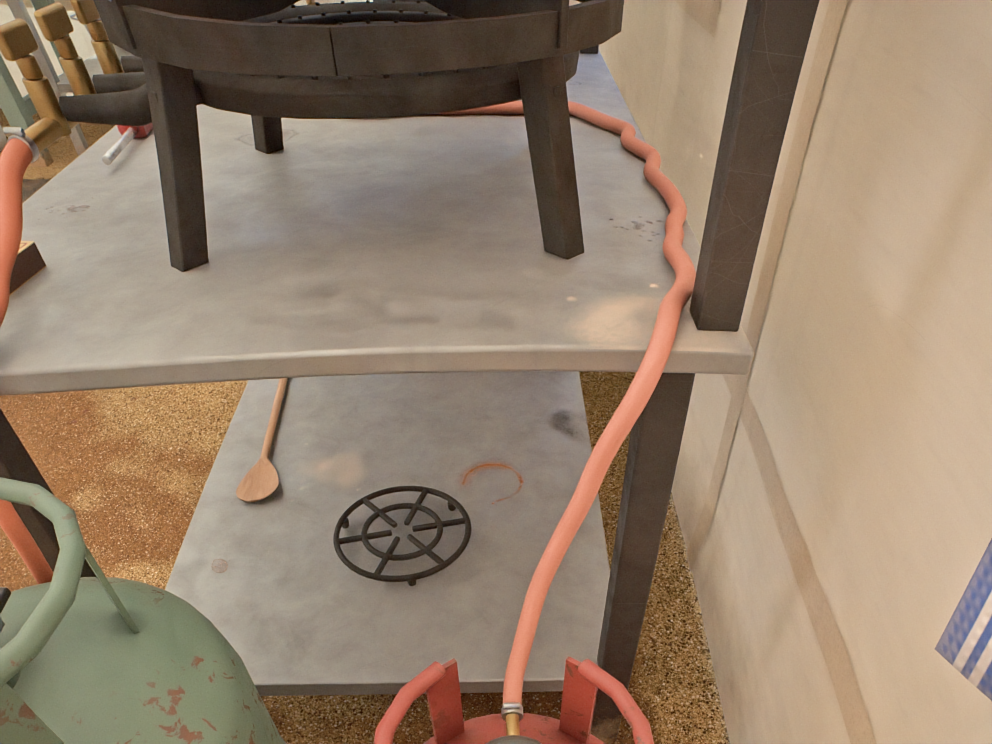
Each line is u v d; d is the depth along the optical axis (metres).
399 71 0.408
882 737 0.546
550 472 1.026
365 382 1.170
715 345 0.460
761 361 0.803
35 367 0.445
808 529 0.683
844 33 0.559
